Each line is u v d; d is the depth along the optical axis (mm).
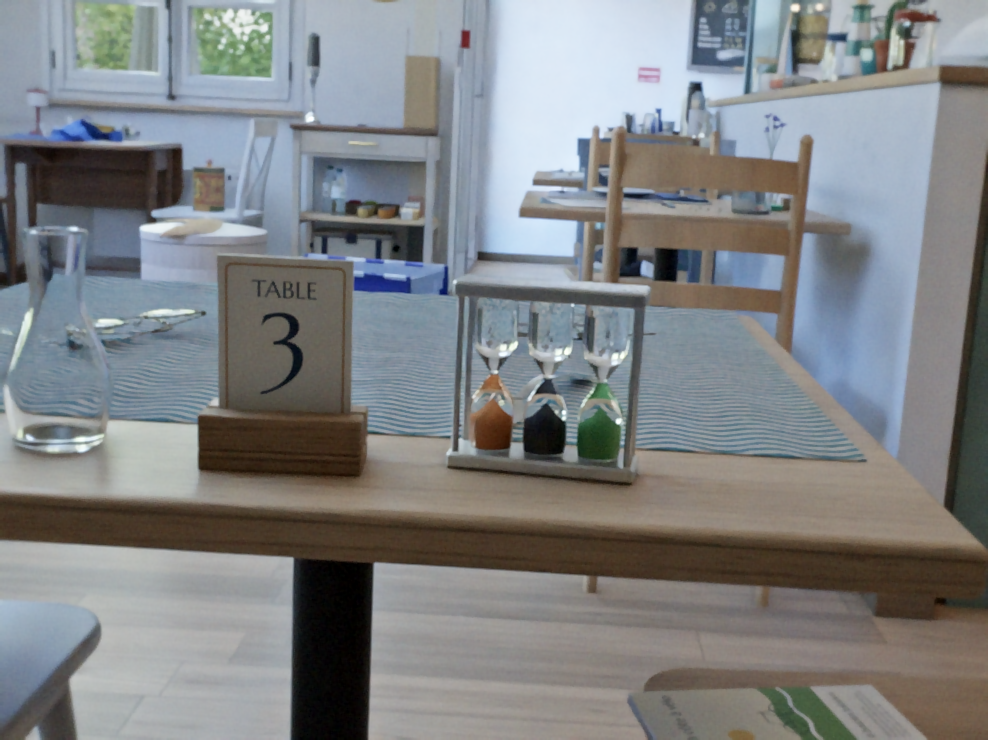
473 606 2445
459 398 644
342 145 5729
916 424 2428
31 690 1011
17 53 6114
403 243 6213
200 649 2193
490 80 8267
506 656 2225
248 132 6140
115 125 6160
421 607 2428
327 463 623
